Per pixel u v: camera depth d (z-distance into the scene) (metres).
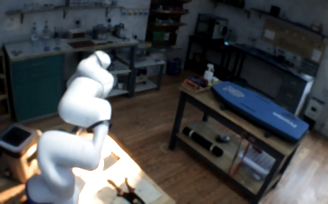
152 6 4.052
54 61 2.772
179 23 4.477
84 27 3.485
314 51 3.720
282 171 2.463
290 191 2.566
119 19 3.819
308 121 3.809
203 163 2.841
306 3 3.611
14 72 2.477
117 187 1.219
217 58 5.414
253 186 2.259
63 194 0.669
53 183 0.604
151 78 4.707
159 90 4.316
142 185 1.290
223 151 2.587
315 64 3.713
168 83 4.631
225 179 2.649
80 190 1.131
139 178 1.331
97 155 0.610
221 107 2.302
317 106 3.629
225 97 2.305
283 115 2.188
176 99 4.126
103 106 0.650
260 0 4.285
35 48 2.724
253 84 4.881
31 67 2.599
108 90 0.836
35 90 2.766
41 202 0.686
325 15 3.406
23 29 2.865
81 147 0.604
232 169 2.448
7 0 2.519
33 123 2.933
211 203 2.320
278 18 4.115
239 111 2.175
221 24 4.754
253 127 2.121
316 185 2.686
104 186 1.236
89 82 0.740
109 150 1.489
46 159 0.580
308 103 3.752
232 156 2.637
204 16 4.761
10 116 2.856
